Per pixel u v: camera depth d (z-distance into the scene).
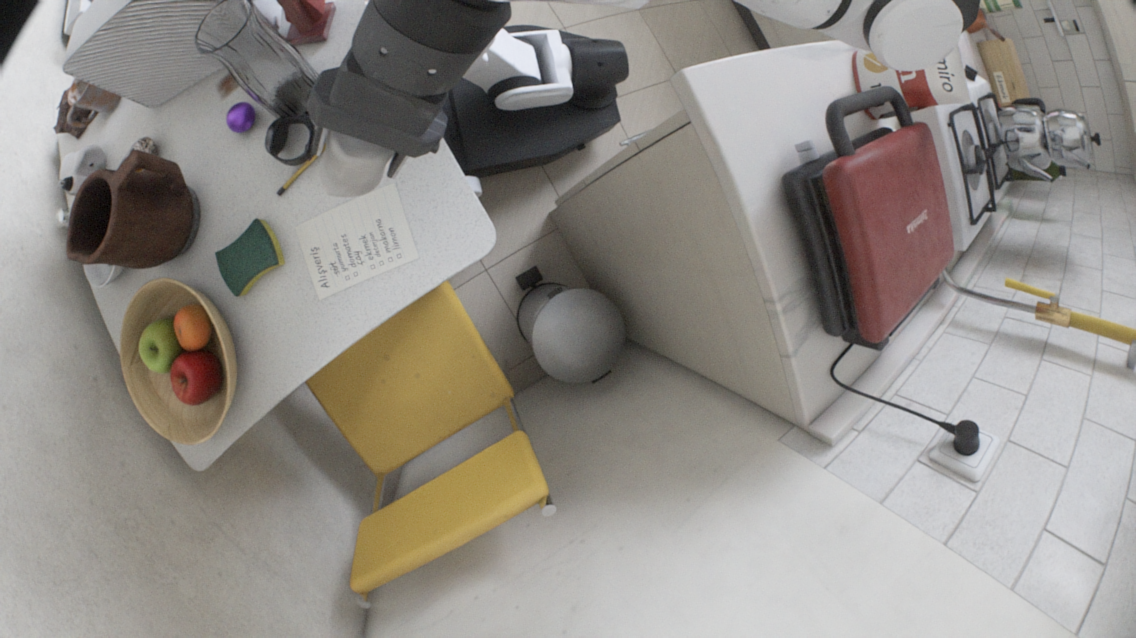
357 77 0.179
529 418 1.075
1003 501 0.240
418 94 0.193
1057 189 0.494
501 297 1.205
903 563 0.282
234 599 0.345
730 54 1.186
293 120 0.318
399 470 1.190
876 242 0.320
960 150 0.384
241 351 0.385
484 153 0.921
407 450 0.756
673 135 0.416
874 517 0.350
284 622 0.409
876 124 0.418
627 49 1.082
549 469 0.803
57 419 0.153
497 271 1.180
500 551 0.639
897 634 0.226
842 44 0.366
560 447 0.860
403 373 0.715
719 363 0.696
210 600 0.300
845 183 0.296
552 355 0.897
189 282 0.334
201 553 0.335
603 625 0.420
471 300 1.179
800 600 0.324
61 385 0.172
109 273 0.256
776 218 0.401
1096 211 0.323
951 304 0.516
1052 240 0.417
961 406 0.374
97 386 0.246
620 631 0.402
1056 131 0.261
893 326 0.364
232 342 0.351
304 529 0.607
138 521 0.246
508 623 0.483
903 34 0.122
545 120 0.940
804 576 0.345
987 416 0.331
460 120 0.875
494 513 0.489
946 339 0.481
